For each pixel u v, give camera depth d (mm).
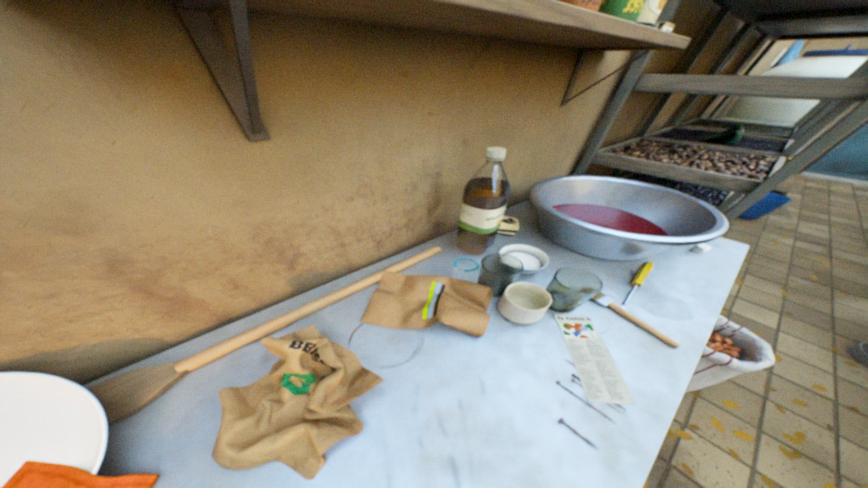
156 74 238
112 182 266
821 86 574
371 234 558
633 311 507
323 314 489
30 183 234
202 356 393
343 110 359
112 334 363
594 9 363
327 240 493
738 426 991
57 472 272
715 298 540
